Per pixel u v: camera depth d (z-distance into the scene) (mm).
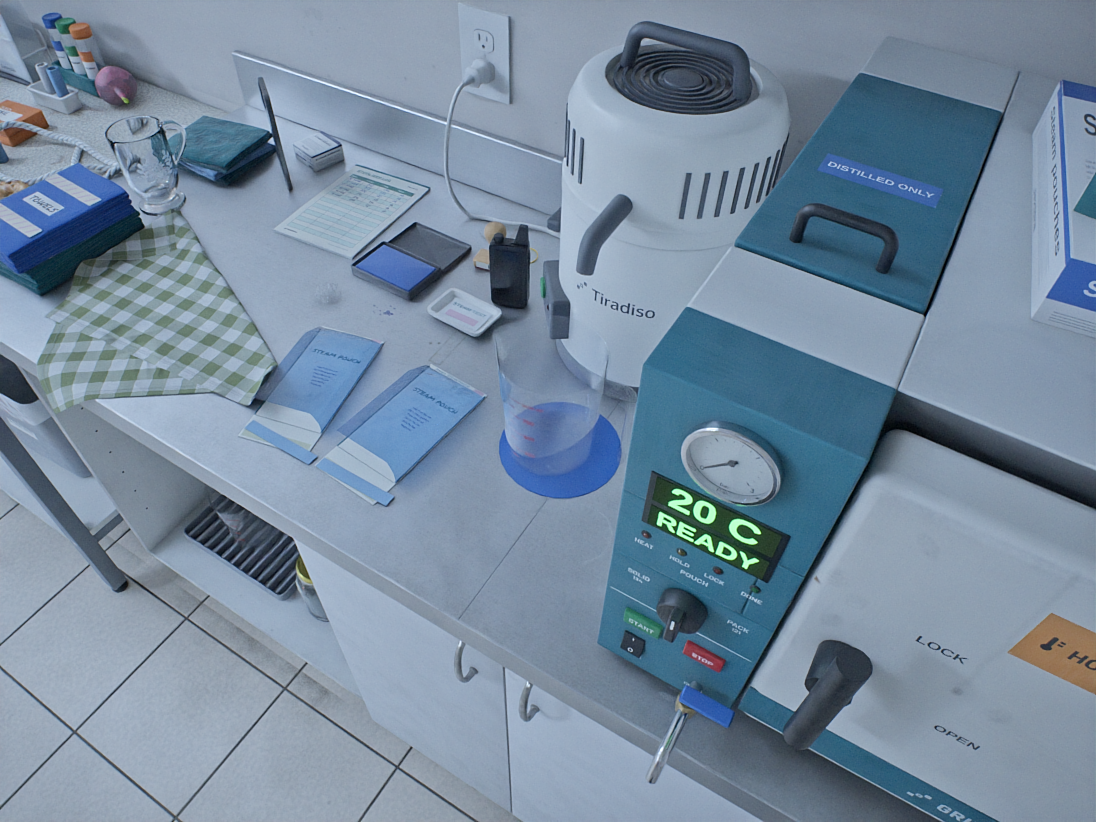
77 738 1511
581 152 751
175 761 1490
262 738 1526
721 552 515
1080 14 703
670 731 634
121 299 1045
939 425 433
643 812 940
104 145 1394
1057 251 465
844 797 647
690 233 753
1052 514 391
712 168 703
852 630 497
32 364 978
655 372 438
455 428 911
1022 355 453
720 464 456
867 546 438
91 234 1077
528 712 884
